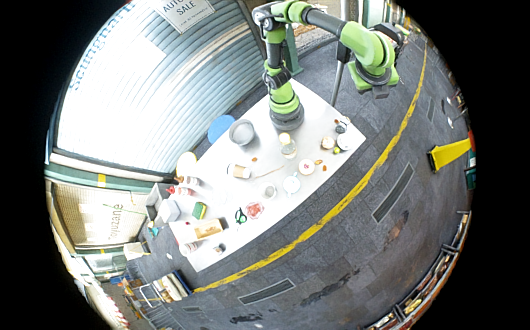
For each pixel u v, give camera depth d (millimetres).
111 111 677
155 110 1136
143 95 891
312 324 1055
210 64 1156
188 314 1731
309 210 1452
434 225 656
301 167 587
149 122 1186
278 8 101
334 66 1569
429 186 846
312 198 1462
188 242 739
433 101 731
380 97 158
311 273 1301
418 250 734
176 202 811
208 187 738
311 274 1298
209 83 1365
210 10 544
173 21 455
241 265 1584
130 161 1295
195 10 466
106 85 440
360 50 86
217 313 1543
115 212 1495
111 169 1028
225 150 737
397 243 965
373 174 1258
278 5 97
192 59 967
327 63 1613
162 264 2102
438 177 748
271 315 1296
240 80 1611
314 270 1298
